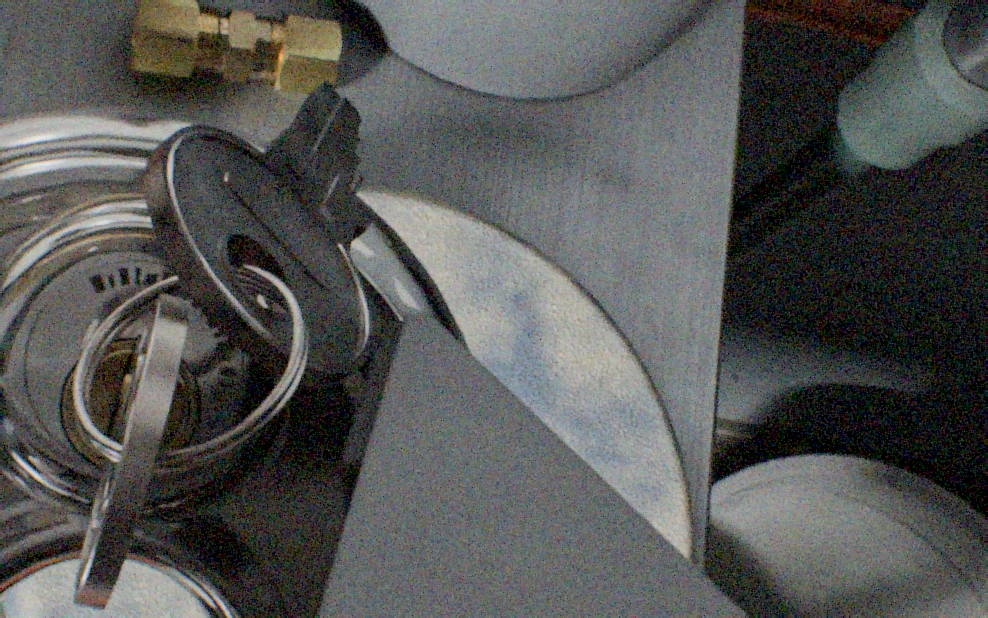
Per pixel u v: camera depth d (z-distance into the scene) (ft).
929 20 1.285
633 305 1.177
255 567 0.460
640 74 1.235
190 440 0.440
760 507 3.350
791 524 3.446
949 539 3.206
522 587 0.265
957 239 2.668
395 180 1.147
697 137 1.235
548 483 0.309
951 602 3.333
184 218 0.377
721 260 1.211
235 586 0.457
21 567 0.445
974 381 3.321
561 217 1.180
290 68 1.098
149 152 0.453
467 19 1.094
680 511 1.044
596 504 0.297
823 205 2.605
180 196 0.381
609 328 1.066
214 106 1.121
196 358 0.440
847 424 3.708
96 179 0.445
